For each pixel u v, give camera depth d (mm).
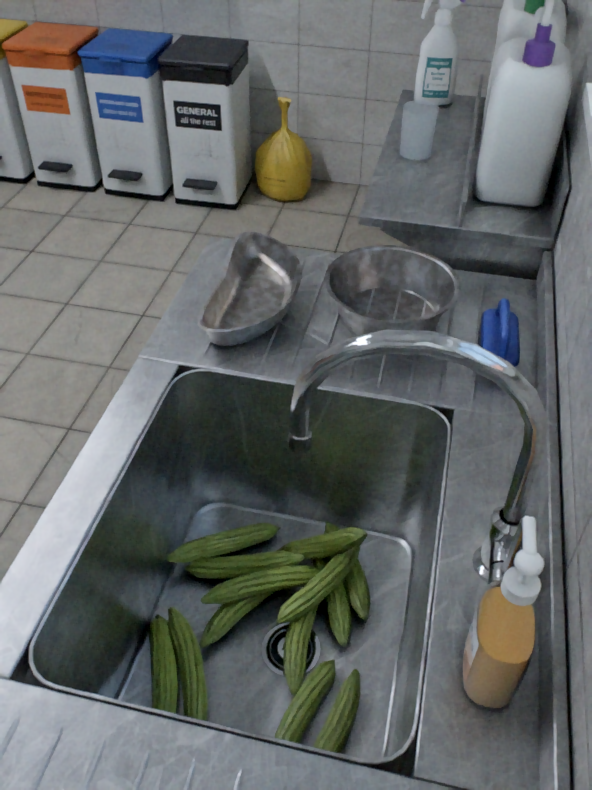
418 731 744
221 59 2926
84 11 3268
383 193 1398
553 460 931
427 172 1464
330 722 1017
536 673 788
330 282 1209
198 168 3211
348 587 1178
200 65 2912
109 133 3199
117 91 3064
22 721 745
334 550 1163
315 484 1248
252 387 1144
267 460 1238
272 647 1130
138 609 1106
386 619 1167
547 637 772
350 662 1114
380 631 1152
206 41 3082
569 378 976
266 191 3358
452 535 919
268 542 1273
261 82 3297
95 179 3402
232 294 1277
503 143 1292
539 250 1320
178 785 703
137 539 1065
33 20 3347
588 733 638
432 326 1190
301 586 1209
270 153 3240
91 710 754
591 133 965
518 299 1289
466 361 686
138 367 1146
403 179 1441
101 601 971
